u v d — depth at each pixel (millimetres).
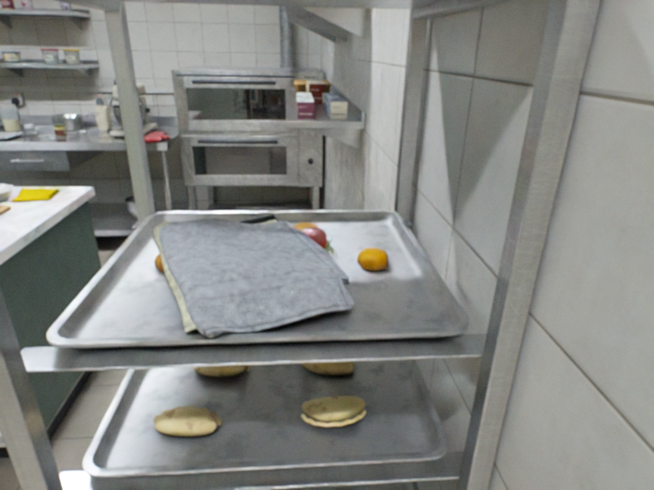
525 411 431
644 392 283
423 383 648
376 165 1186
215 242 558
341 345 467
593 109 328
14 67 3260
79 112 3506
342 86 1964
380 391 658
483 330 525
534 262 389
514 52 443
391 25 985
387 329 461
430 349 464
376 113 1176
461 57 581
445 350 463
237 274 487
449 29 624
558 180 360
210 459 544
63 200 1818
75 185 3732
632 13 289
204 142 2846
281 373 690
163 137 3034
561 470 374
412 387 661
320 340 466
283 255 558
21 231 1508
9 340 396
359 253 635
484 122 514
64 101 3465
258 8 3312
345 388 662
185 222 577
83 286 1937
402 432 587
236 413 613
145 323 495
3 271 1406
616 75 304
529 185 361
